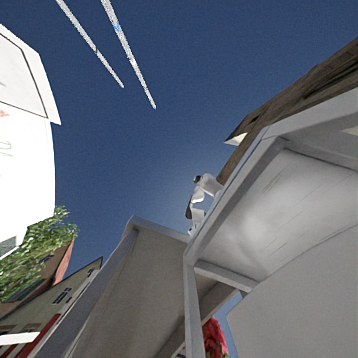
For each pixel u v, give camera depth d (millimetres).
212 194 542
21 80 1749
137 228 320
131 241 279
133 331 572
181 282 428
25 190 2356
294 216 218
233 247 262
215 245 262
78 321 162
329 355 97
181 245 347
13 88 1707
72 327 158
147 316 526
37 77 1861
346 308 93
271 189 196
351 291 93
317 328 101
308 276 108
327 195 198
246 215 222
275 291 125
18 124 1935
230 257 277
